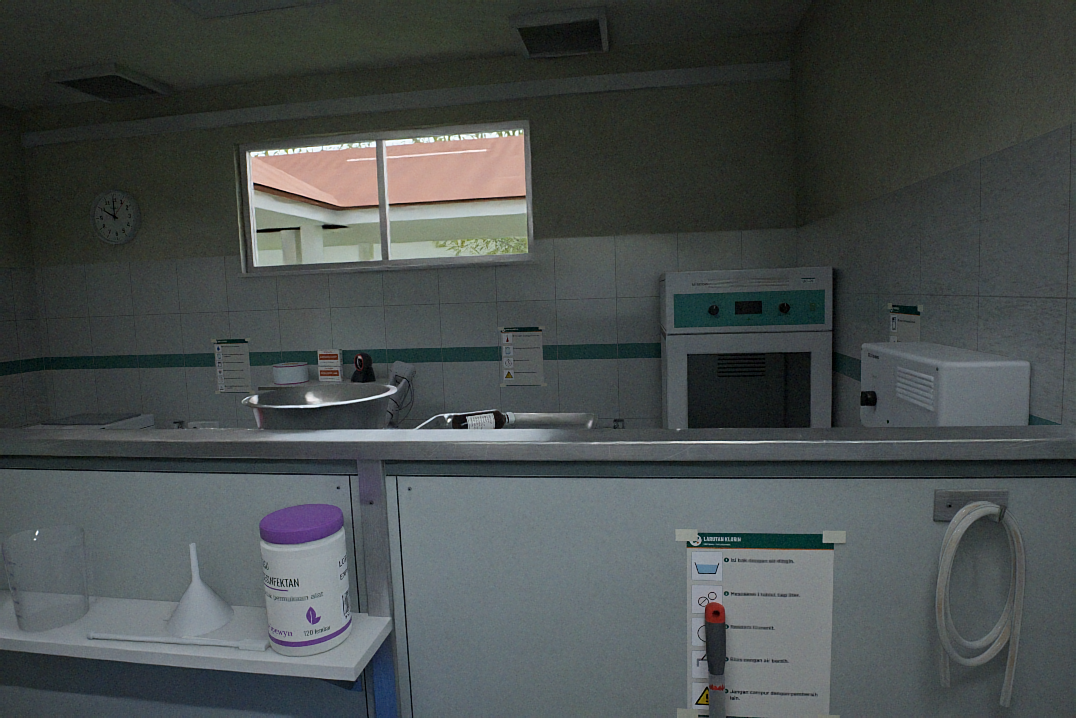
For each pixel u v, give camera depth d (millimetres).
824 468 902
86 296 3566
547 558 977
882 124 1891
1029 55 1160
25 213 3547
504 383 3252
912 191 1700
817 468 903
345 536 1023
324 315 3361
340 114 3222
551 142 3099
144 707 1118
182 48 2805
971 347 1413
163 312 3502
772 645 938
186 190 3409
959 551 886
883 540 900
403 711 1040
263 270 3441
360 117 3227
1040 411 1164
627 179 3064
